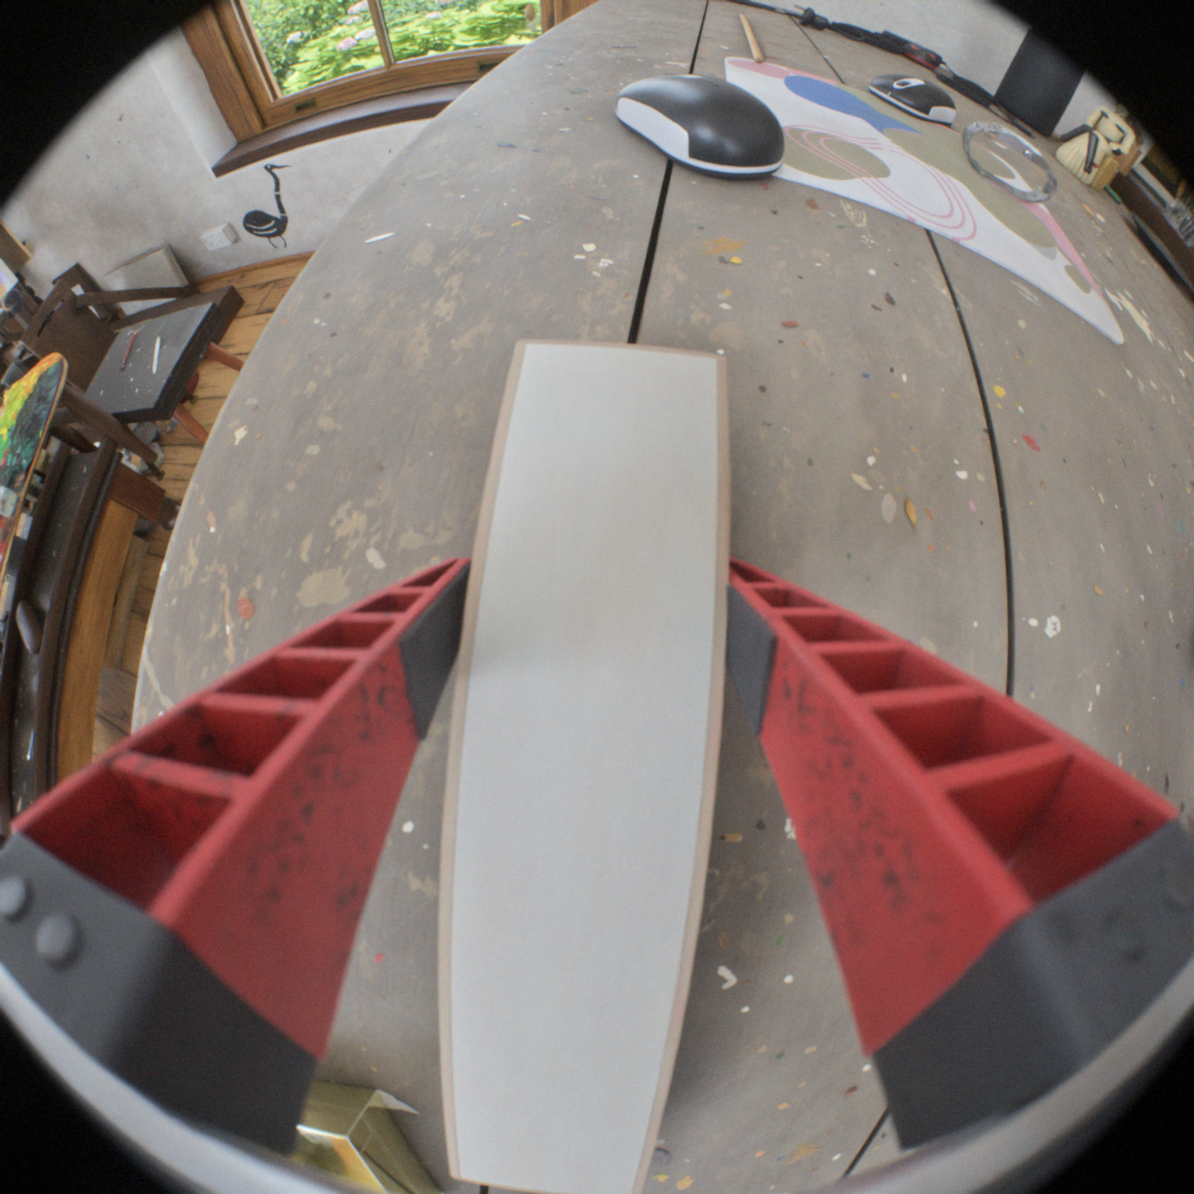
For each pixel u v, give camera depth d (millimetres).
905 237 149
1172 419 141
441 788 107
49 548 575
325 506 120
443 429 125
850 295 138
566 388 95
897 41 288
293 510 120
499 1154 62
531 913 76
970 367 134
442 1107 86
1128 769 104
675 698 83
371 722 54
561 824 79
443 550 118
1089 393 137
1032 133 264
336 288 138
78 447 637
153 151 496
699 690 84
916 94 172
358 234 145
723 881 103
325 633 67
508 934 75
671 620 86
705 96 121
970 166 178
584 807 80
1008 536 121
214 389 1012
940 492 123
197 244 945
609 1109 66
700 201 148
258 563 117
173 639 113
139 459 975
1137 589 118
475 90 180
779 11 307
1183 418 143
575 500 90
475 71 641
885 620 115
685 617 86
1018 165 202
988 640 114
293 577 116
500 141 160
